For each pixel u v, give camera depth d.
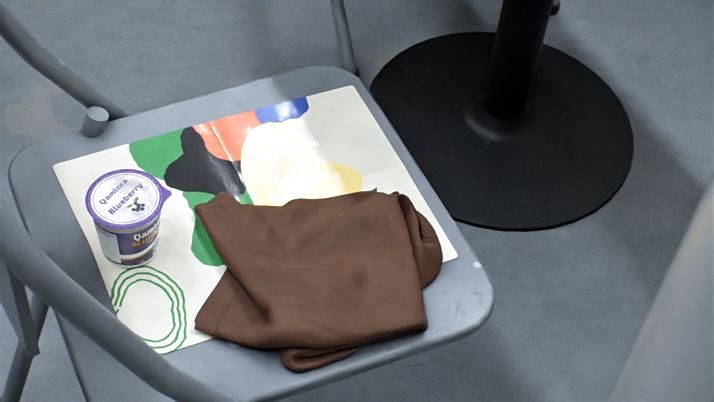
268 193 1.123
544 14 1.649
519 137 1.811
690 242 0.420
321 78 1.237
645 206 1.770
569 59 1.962
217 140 1.165
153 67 1.882
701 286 0.406
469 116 1.831
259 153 1.157
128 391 0.972
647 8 2.082
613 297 1.651
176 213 1.099
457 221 1.720
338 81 1.236
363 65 1.925
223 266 1.063
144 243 1.030
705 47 2.025
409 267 1.050
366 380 1.529
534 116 1.846
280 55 1.925
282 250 1.074
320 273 1.029
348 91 1.226
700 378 0.419
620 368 1.573
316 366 0.997
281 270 1.025
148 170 1.132
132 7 1.973
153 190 1.027
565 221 1.727
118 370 0.984
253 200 1.117
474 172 1.766
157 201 1.019
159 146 1.153
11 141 1.753
